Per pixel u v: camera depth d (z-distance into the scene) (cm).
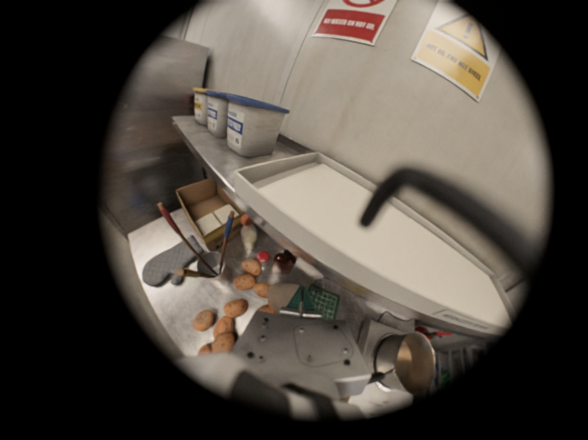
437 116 20.3
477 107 14.5
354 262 10.6
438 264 17.3
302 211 15.8
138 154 28.7
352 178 32.9
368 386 15.3
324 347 7.2
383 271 12.6
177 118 24.7
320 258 12.3
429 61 15.4
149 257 22.4
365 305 50.5
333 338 8.5
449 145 21.3
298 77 29.2
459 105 16.7
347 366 5.1
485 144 16.5
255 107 17.2
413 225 26.5
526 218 12.7
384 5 11.5
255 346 5.7
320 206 18.1
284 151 34.2
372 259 13.6
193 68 33.1
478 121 15.6
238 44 29.5
